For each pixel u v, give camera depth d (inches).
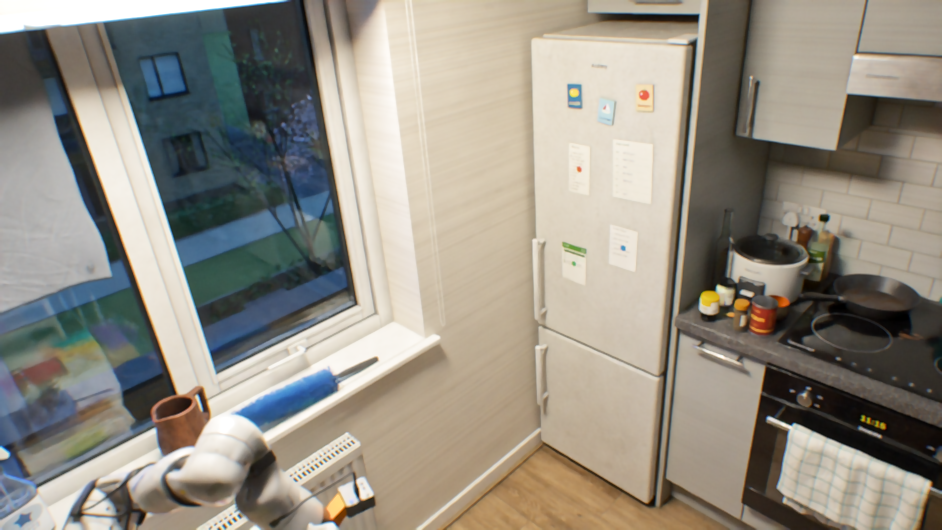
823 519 73.10
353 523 76.19
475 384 92.40
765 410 74.90
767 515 80.53
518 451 105.54
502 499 99.88
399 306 83.39
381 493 84.02
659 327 80.59
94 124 53.56
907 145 75.15
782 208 88.51
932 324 74.05
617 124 73.80
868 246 82.49
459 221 80.05
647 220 75.77
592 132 76.81
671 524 93.50
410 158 71.25
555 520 95.55
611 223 79.92
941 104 71.31
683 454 89.52
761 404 74.99
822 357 69.80
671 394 86.47
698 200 74.93
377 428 79.89
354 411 76.11
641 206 75.65
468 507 98.35
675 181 71.45
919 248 78.29
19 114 49.95
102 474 62.63
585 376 94.30
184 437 60.74
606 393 92.36
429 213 74.14
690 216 74.57
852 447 68.63
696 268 80.33
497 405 98.14
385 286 83.00
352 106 71.53
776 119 72.67
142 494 30.78
